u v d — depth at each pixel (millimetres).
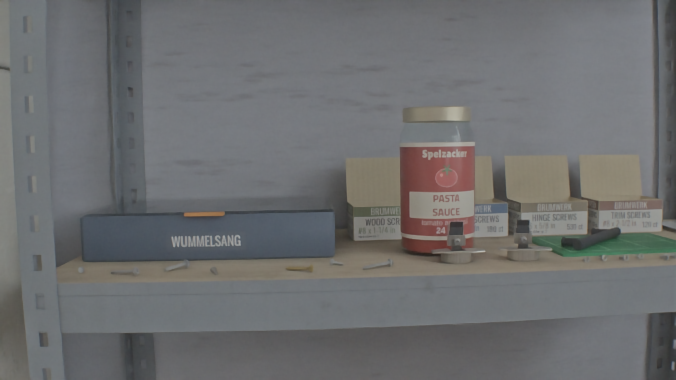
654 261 645
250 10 929
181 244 704
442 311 612
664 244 730
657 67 968
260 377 977
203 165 945
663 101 965
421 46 946
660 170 974
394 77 948
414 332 983
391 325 611
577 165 974
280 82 940
